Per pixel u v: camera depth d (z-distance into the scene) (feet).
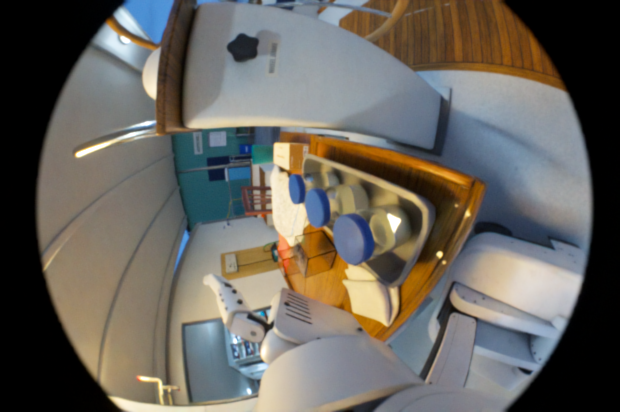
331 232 0.978
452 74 1.586
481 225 1.530
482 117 1.432
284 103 1.091
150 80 0.647
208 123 0.926
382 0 1.827
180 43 0.475
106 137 0.485
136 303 2.418
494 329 0.837
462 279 1.217
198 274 5.997
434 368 0.618
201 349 4.883
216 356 6.075
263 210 4.260
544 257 0.476
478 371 0.706
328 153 1.168
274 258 7.556
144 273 3.325
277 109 1.090
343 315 0.440
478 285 1.039
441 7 0.980
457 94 1.663
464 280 1.194
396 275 0.641
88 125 1.070
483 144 1.544
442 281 2.407
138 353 1.532
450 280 1.349
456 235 0.420
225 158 20.507
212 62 0.713
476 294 1.020
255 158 1.822
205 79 0.752
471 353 0.582
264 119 1.095
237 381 6.878
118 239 2.395
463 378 0.431
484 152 1.560
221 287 0.349
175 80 0.589
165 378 1.851
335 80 1.163
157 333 2.664
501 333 0.731
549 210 0.703
